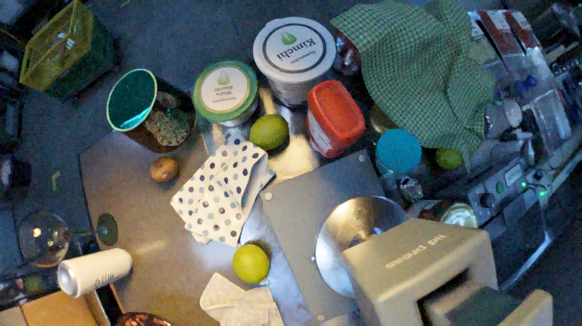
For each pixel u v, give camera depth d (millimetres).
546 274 302
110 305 415
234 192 376
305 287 381
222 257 398
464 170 417
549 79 453
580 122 644
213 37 1410
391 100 420
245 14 1432
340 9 1436
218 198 400
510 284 334
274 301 389
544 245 351
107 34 1259
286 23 305
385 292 78
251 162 360
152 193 412
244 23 1421
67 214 1256
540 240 280
